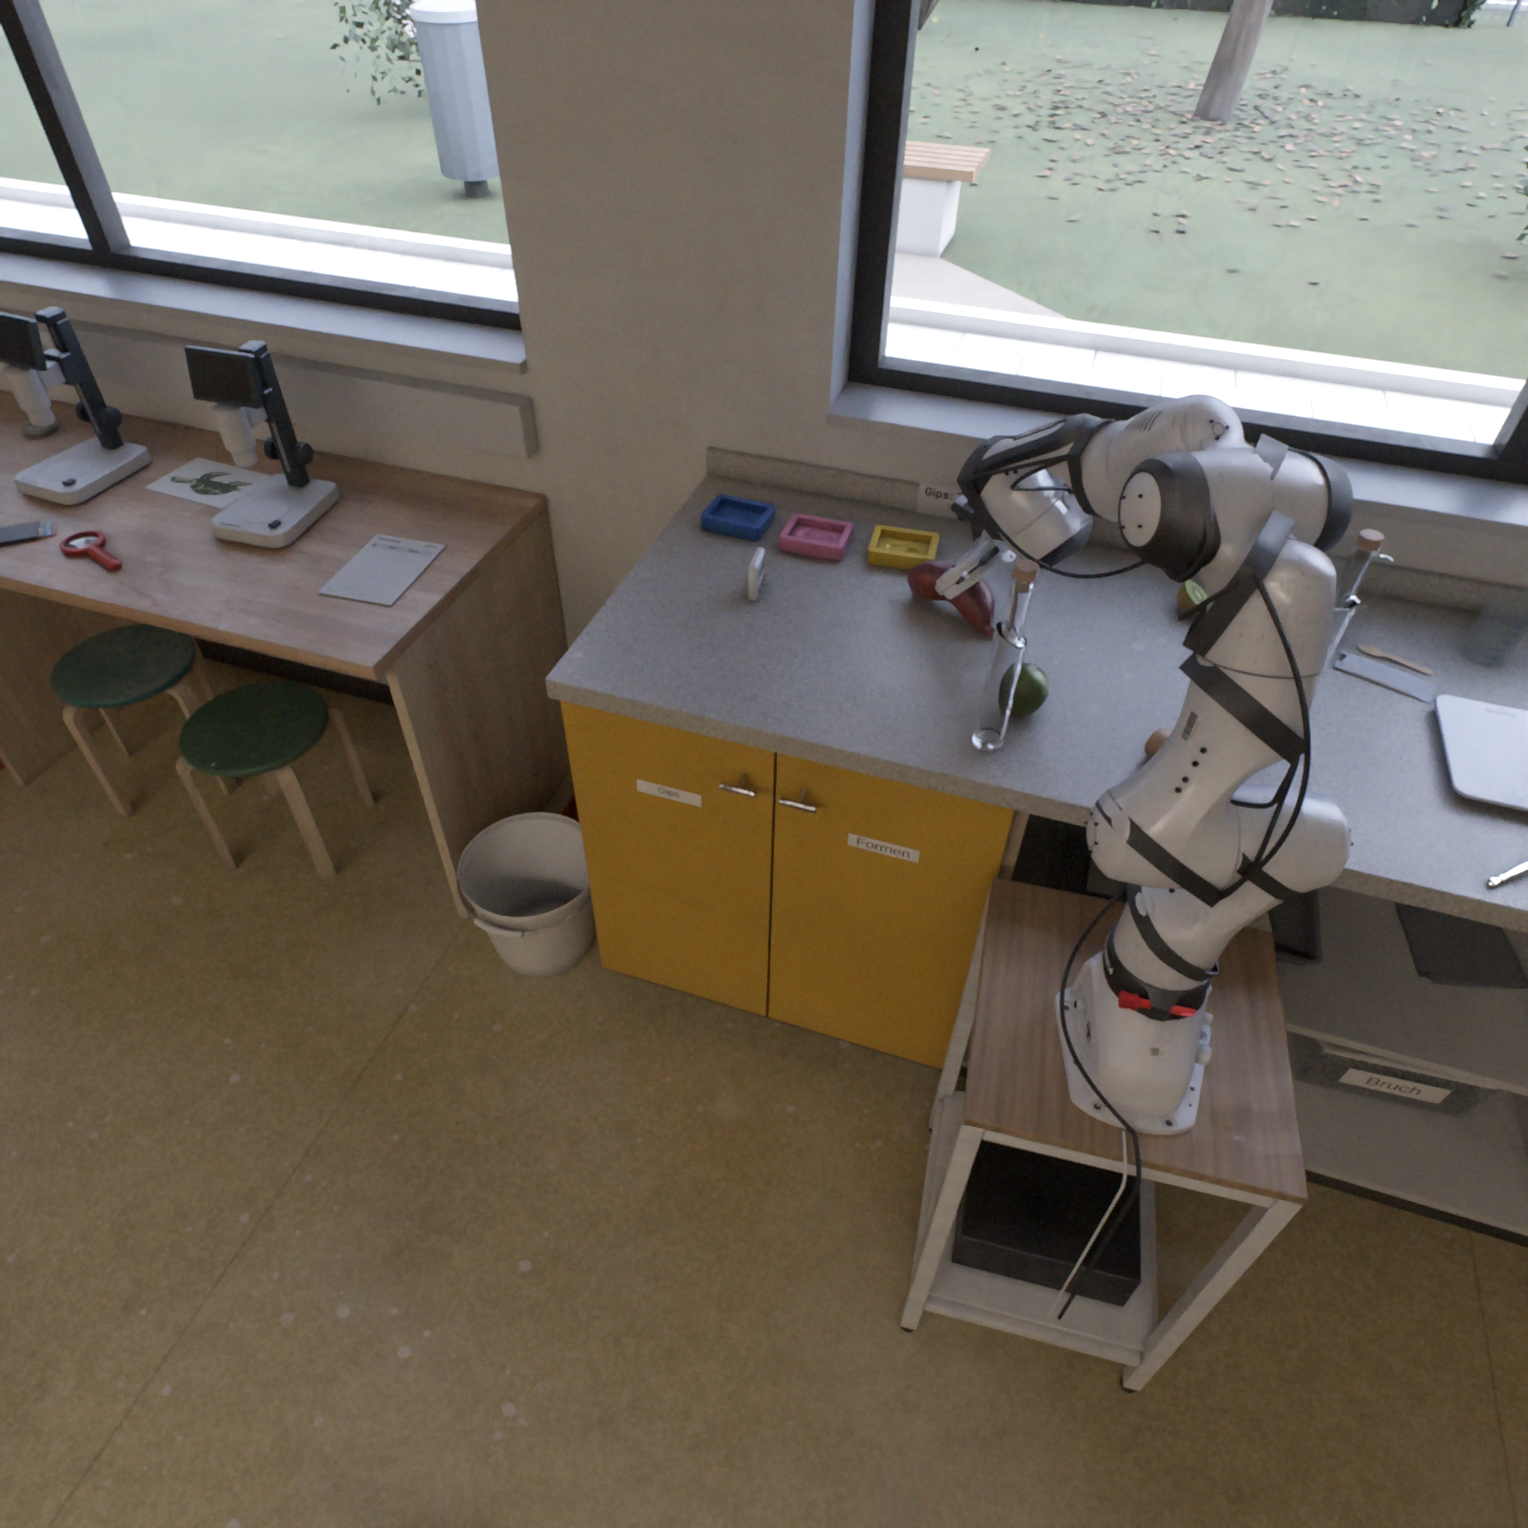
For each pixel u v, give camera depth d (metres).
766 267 1.692
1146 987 1.149
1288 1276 1.738
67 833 2.425
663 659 1.546
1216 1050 1.250
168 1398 1.583
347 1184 1.828
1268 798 1.016
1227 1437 1.566
